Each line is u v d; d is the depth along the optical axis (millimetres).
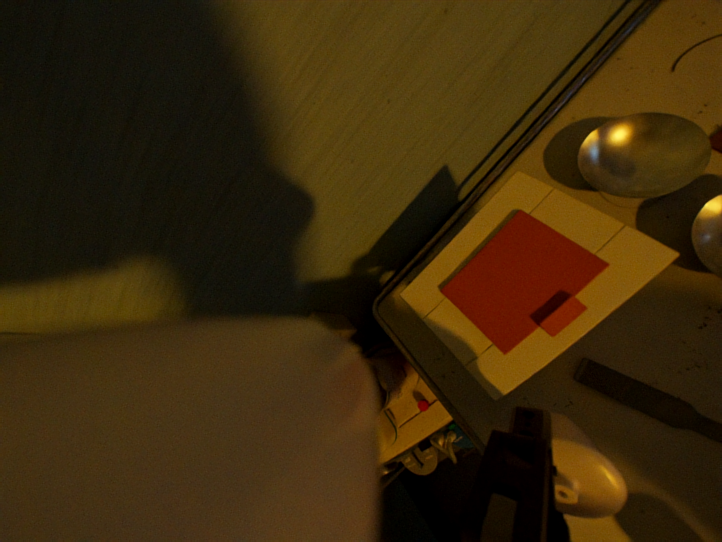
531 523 61
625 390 174
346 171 188
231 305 225
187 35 86
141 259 144
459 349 153
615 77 214
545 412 124
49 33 65
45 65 69
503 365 135
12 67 65
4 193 85
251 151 137
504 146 287
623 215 199
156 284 163
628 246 107
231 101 113
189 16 82
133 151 104
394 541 734
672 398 157
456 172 271
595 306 112
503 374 134
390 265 349
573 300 114
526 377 126
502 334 136
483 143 258
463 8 134
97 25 70
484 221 157
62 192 98
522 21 163
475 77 182
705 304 155
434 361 291
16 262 103
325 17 106
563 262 123
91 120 87
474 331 149
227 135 124
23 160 82
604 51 194
